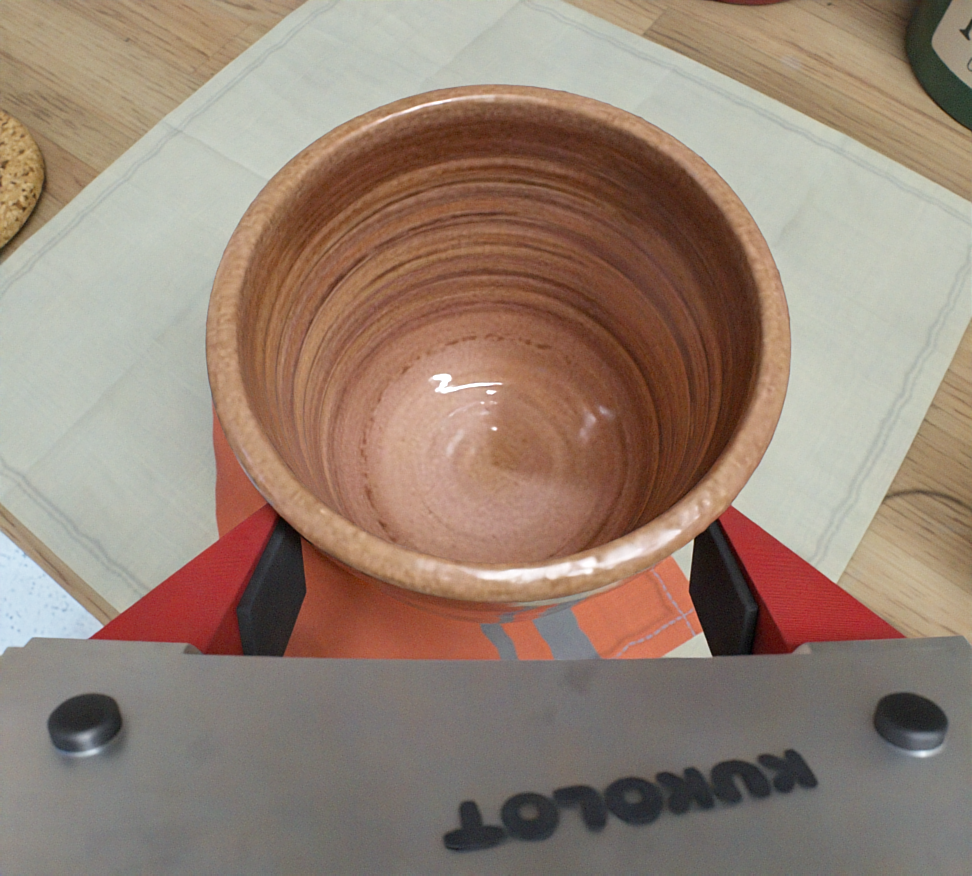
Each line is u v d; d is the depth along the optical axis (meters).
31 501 0.283
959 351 0.313
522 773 0.064
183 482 0.287
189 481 0.287
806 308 0.318
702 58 0.375
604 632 0.266
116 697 0.072
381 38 0.376
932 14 0.353
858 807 0.059
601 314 0.183
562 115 0.140
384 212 0.156
